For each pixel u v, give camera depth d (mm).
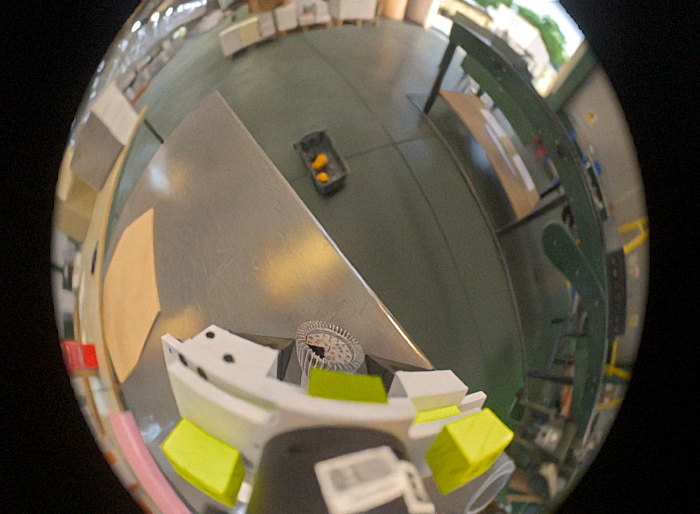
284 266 180
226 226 184
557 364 898
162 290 156
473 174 1241
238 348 65
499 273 1066
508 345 948
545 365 902
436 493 117
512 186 941
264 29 1447
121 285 132
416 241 1058
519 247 1143
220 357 52
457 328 961
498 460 123
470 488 111
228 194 193
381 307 179
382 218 1071
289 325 168
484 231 1126
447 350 929
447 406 66
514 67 375
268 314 169
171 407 115
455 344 939
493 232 1088
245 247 181
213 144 211
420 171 1176
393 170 1155
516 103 497
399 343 172
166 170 197
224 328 160
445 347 933
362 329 173
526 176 1016
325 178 998
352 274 184
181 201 186
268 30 1506
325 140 1091
